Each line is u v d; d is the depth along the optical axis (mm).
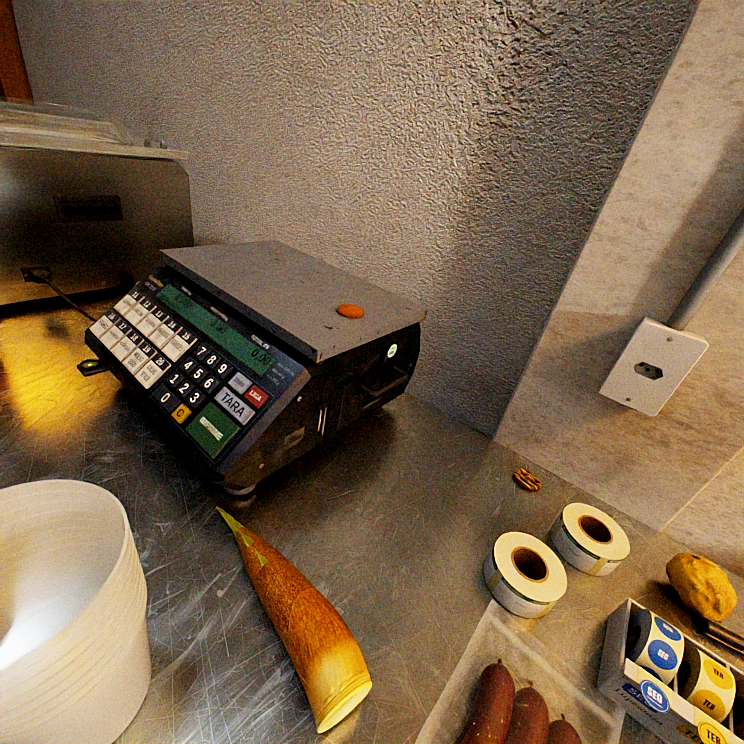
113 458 539
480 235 709
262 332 535
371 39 703
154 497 498
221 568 437
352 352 541
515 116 610
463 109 652
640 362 503
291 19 786
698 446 534
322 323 531
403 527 527
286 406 472
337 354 521
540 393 645
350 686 312
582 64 541
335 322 541
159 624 380
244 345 521
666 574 536
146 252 971
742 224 418
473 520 558
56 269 835
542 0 542
